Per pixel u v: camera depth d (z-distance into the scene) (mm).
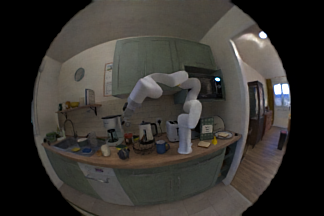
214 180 697
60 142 580
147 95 393
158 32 960
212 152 634
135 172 547
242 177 665
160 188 592
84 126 952
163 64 773
